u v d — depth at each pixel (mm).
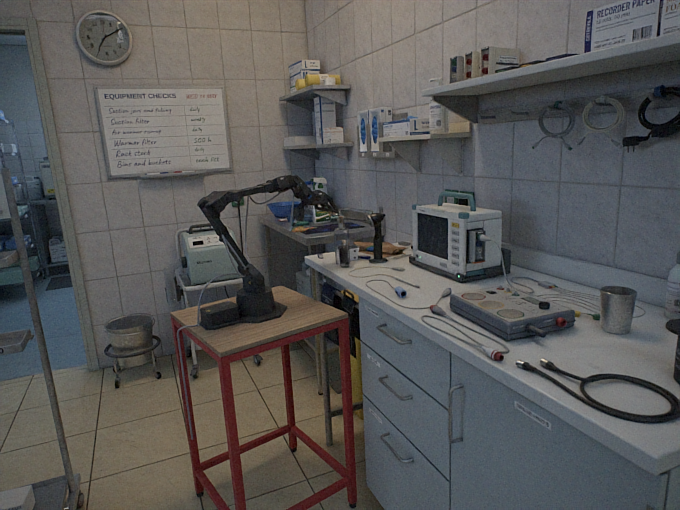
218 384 2797
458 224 1476
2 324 4034
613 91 1264
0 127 5652
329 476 1969
